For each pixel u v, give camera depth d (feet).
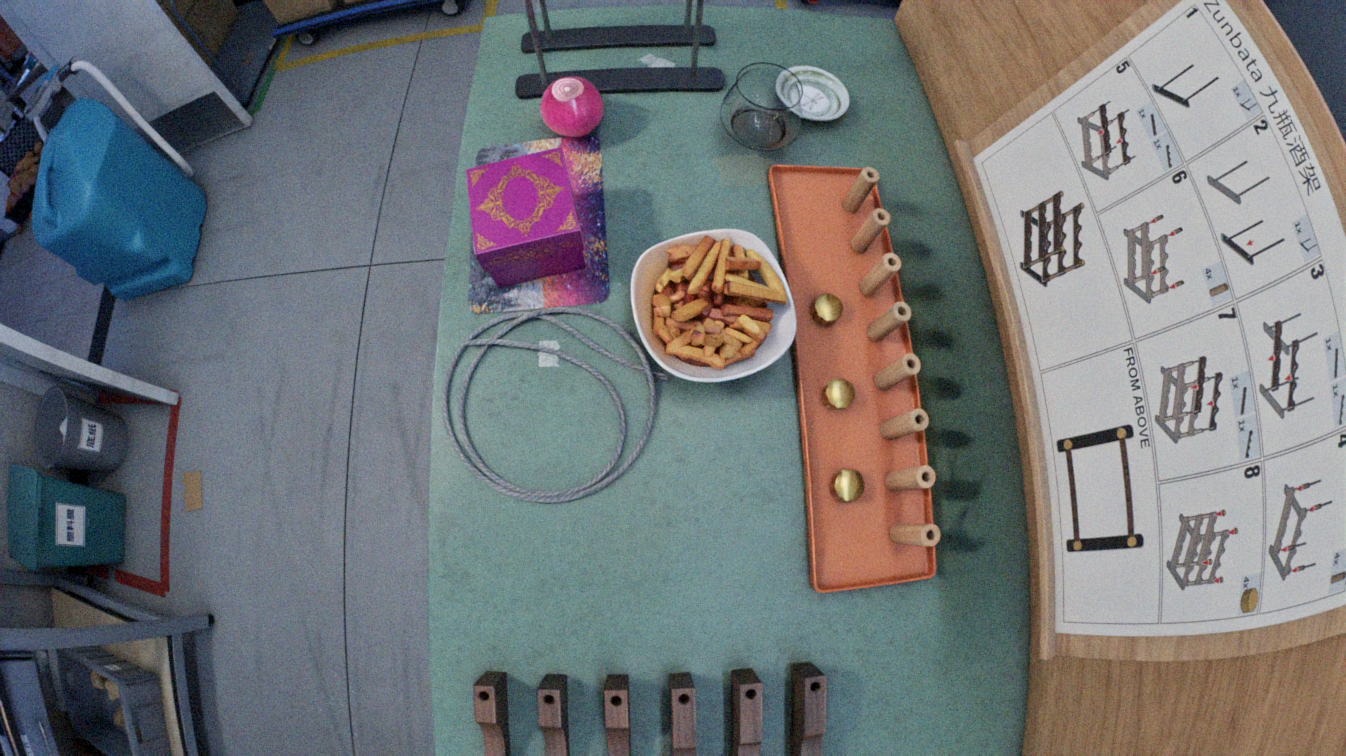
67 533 3.165
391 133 5.225
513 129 1.991
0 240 5.211
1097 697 0.997
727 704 1.407
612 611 1.499
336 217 4.945
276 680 3.690
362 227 4.895
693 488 1.597
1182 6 0.573
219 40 5.699
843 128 1.965
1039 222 1.140
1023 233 1.193
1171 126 0.720
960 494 1.558
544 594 1.517
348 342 4.556
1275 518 0.461
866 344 1.696
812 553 1.485
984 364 1.678
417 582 3.964
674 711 1.281
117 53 3.493
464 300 1.787
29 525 2.700
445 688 1.433
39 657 2.494
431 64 5.510
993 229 1.277
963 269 1.782
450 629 1.487
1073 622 0.935
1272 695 0.311
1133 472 0.856
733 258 1.549
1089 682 1.053
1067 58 1.128
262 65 5.578
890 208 1.857
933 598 1.468
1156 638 0.698
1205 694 0.573
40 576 3.030
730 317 1.527
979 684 1.371
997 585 1.464
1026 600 1.440
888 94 2.023
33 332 4.791
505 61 2.107
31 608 2.838
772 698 1.407
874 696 1.390
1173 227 0.761
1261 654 0.421
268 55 5.822
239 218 5.020
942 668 1.399
